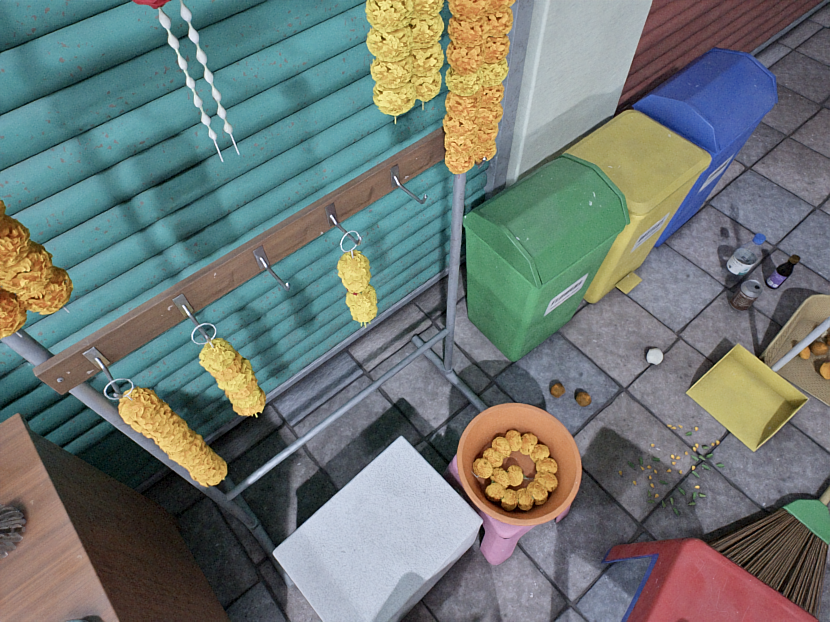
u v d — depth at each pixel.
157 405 0.790
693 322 1.930
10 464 0.929
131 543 1.112
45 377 0.704
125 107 0.891
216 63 0.943
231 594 1.502
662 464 1.668
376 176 0.879
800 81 2.625
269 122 1.095
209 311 1.346
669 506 1.602
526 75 1.494
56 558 0.849
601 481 1.646
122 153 0.936
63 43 0.777
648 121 1.707
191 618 1.142
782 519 1.549
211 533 1.588
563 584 1.500
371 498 1.376
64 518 0.880
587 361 1.857
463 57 0.781
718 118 1.637
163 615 1.015
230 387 0.880
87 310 1.099
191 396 1.512
